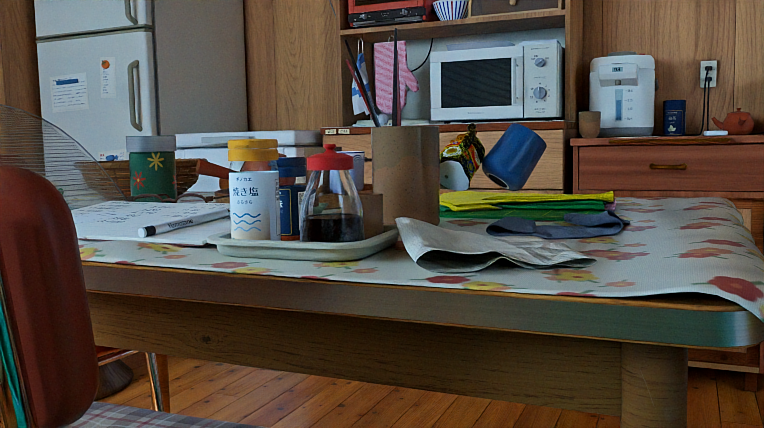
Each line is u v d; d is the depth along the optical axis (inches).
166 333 26.93
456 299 19.28
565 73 93.19
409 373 22.81
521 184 46.78
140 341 27.52
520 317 18.58
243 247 24.66
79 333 16.22
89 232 29.80
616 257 23.36
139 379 93.61
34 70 115.16
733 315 16.62
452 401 83.53
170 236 28.12
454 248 23.26
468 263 22.72
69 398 16.33
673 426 19.22
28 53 114.01
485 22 97.53
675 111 95.46
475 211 37.93
